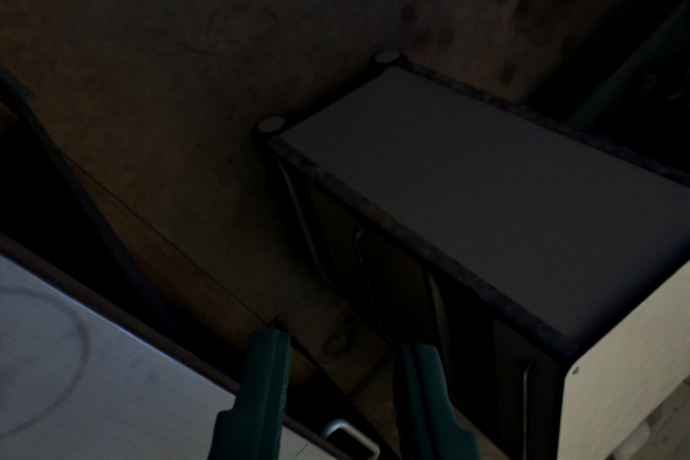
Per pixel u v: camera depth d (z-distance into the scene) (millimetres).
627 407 957
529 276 817
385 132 1149
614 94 1740
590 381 766
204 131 1223
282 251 1533
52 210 632
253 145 1313
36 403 238
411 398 140
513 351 821
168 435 295
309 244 1415
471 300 1031
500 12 1585
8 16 923
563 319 756
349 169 1088
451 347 1073
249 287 1525
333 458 409
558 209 896
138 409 274
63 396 244
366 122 1190
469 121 1112
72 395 247
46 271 235
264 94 1266
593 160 958
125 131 1122
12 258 216
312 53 1288
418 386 145
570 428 818
